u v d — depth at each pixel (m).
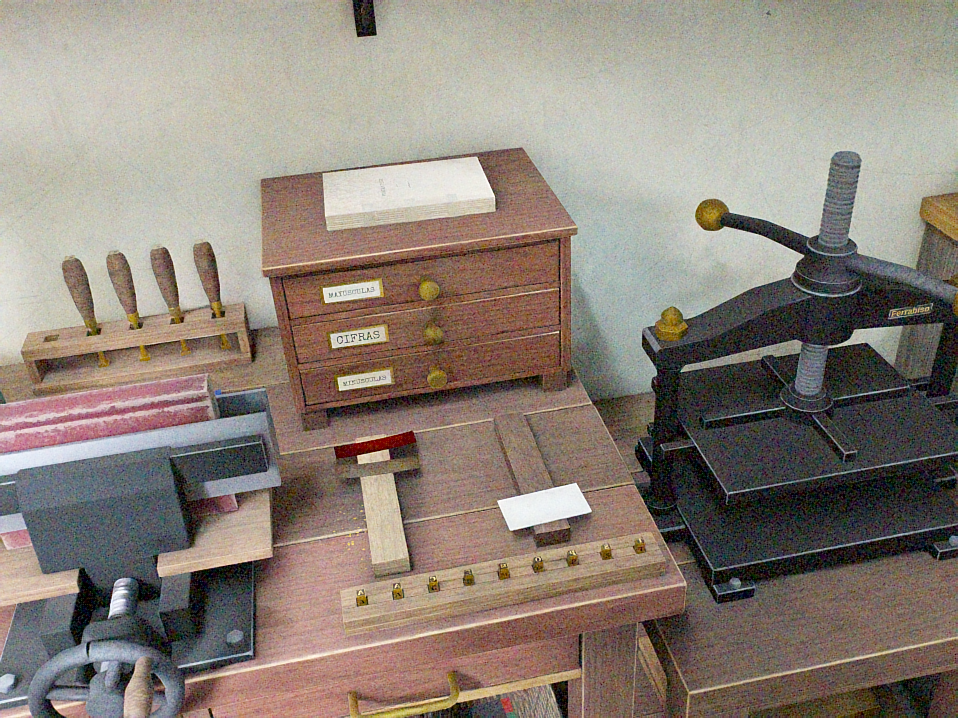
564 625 0.899
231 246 1.286
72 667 0.750
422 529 0.984
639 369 1.541
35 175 1.185
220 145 1.211
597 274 1.428
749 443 1.183
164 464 0.846
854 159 1.036
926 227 1.500
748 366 1.328
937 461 1.150
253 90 1.183
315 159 1.246
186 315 1.267
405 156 1.268
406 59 1.201
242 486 0.897
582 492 1.024
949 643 1.115
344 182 1.146
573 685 1.078
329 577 0.933
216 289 1.236
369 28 1.165
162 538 0.869
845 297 1.100
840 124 1.377
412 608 0.867
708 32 1.263
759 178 1.397
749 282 1.493
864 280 1.136
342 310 1.058
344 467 1.043
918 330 1.562
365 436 1.125
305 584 0.927
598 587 0.902
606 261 1.419
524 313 1.109
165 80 1.156
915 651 1.110
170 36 1.131
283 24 1.149
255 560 0.959
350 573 0.937
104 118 1.165
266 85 1.183
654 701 1.576
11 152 1.165
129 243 1.255
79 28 1.107
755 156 1.376
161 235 1.258
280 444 1.121
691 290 1.479
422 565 0.941
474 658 0.973
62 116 1.154
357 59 1.189
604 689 1.037
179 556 0.876
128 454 0.849
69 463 0.842
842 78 1.338
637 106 1.298
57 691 0.766
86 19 1.103
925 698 1.714
